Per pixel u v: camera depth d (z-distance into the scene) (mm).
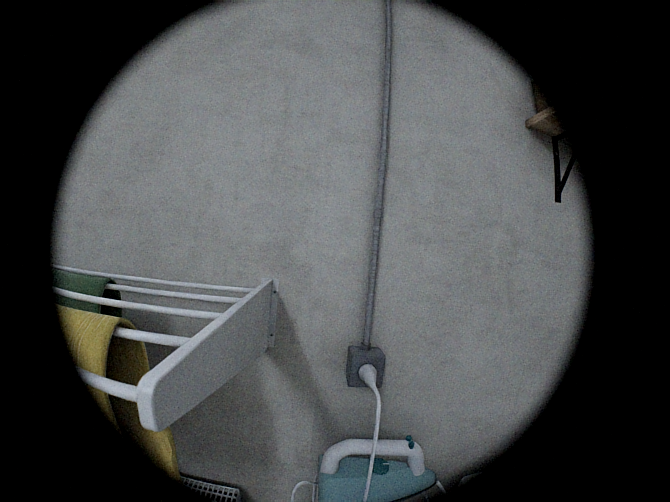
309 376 549
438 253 551
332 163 534
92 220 515
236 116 522
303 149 531
